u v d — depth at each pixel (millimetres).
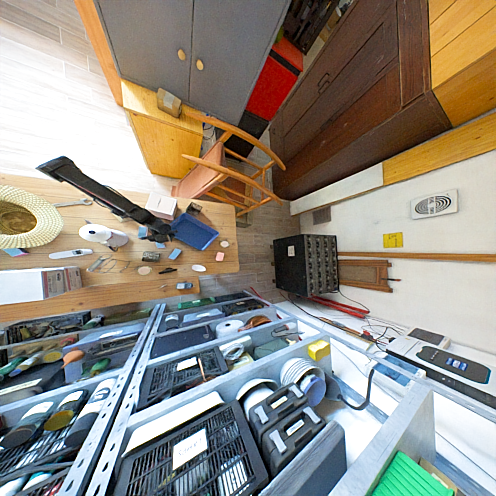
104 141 1325
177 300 1591
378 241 1523
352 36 1120
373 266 1544
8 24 1081
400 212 1356
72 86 1233
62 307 914
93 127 1292
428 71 801
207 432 421
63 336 933
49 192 670
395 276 1423
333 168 1521
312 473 338
